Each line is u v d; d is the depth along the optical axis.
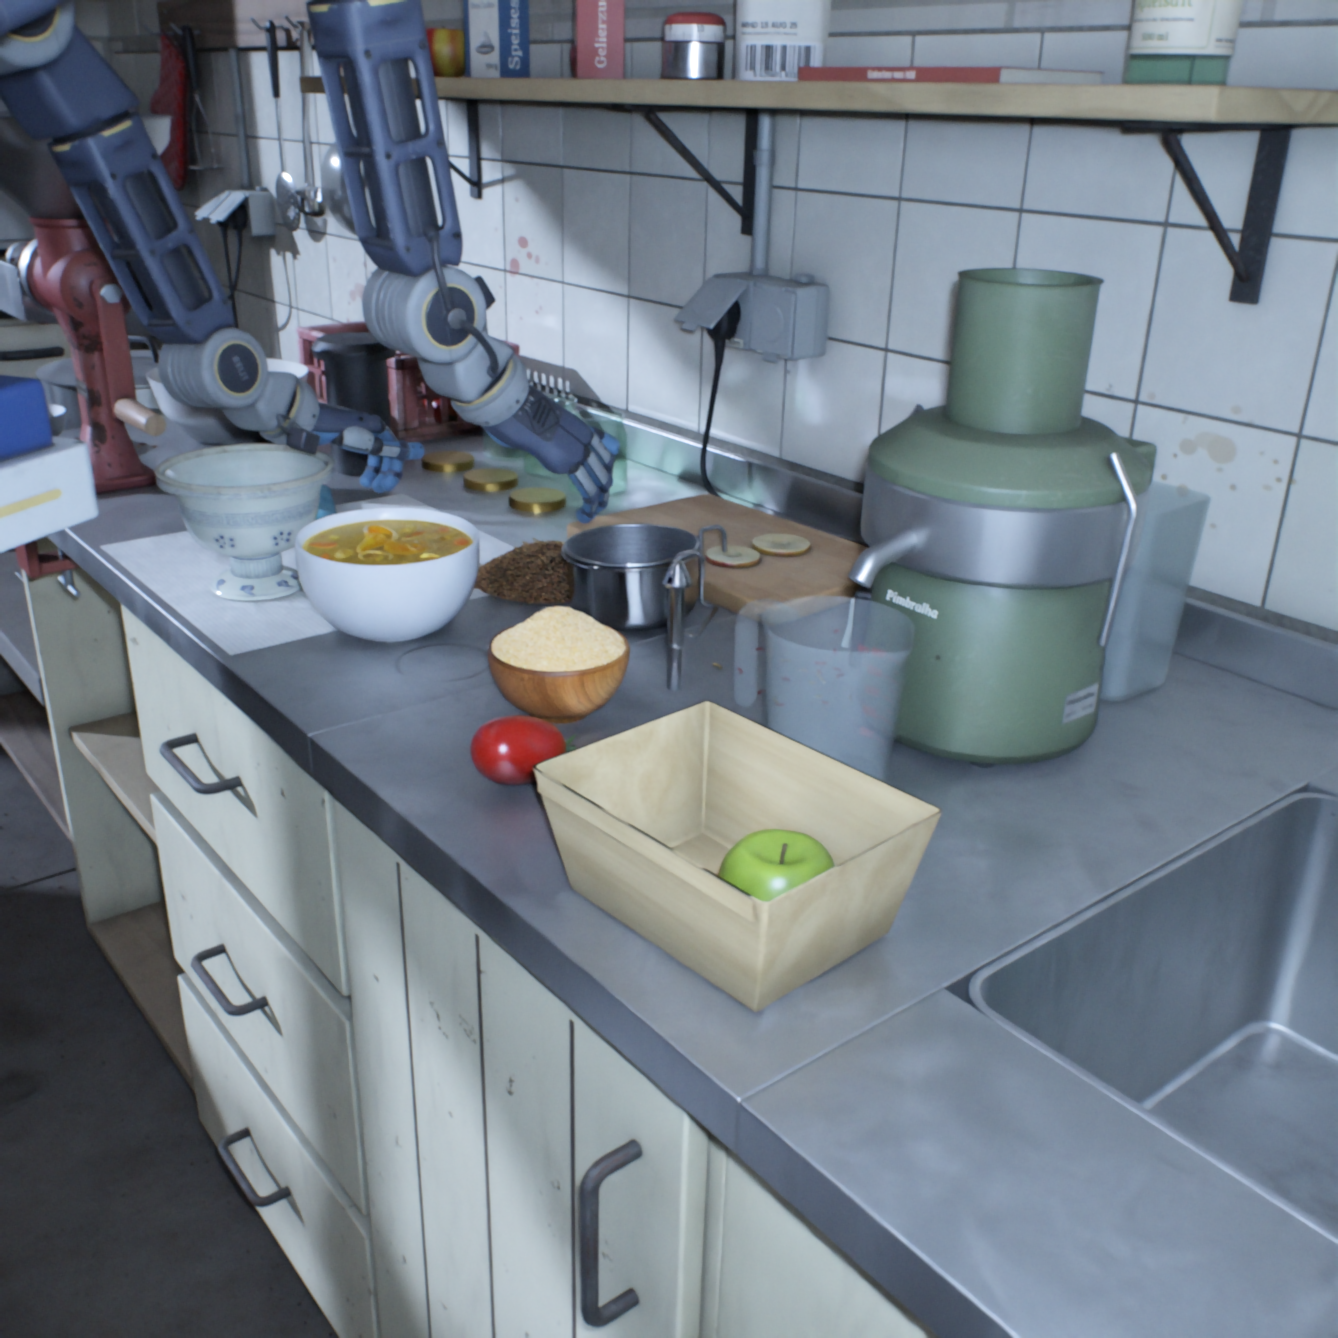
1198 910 0.887
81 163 1.051
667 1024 0.689
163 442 1.781
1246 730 1.030
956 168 1.276
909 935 0.767
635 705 1.047
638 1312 0.821
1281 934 0.979
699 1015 0.696
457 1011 0.936
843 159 1.384
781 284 1.439
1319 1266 0.554
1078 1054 0.840
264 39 2.353
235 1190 1.720
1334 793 0.940
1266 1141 0.897
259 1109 1.431
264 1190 1.497
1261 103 0.864
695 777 0.859
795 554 1.333
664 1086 0.691
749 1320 0.756
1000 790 0.931
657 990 0.715
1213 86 0.833
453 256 0.963
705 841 0.856
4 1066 1.927
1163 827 0.888
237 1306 1.557
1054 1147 0.614
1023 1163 0.604
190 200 2.851
